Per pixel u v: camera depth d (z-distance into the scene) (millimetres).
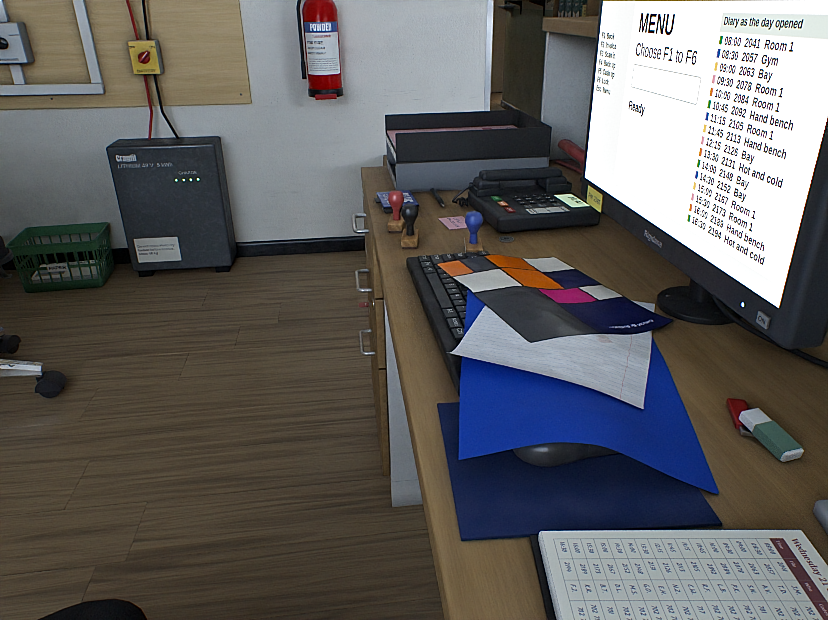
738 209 654
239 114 2907
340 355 2280
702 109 707
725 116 666
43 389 2042
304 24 2668
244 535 1518
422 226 1224
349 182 3096
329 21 2647
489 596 464
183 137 2870
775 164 596
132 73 2770
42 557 1473
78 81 2759
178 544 1498
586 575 461
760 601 440
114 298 2753
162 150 2733
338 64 2742
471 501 547
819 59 536
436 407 678
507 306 842
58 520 1576
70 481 1703
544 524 522
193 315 2592
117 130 2874
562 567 467
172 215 2852
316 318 2550
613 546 484
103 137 2880
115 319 2570
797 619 428
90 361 2271
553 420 584
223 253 2953
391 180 1541
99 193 2978
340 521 1553
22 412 1995
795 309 586
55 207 2982
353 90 2922
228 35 2753
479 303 856
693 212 737
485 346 750
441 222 1244
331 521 1554
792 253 581
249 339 2399
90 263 2805
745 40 628
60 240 2979
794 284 582
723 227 681
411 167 1420
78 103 2795
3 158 2868
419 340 813
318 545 1487
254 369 2202
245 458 1773
